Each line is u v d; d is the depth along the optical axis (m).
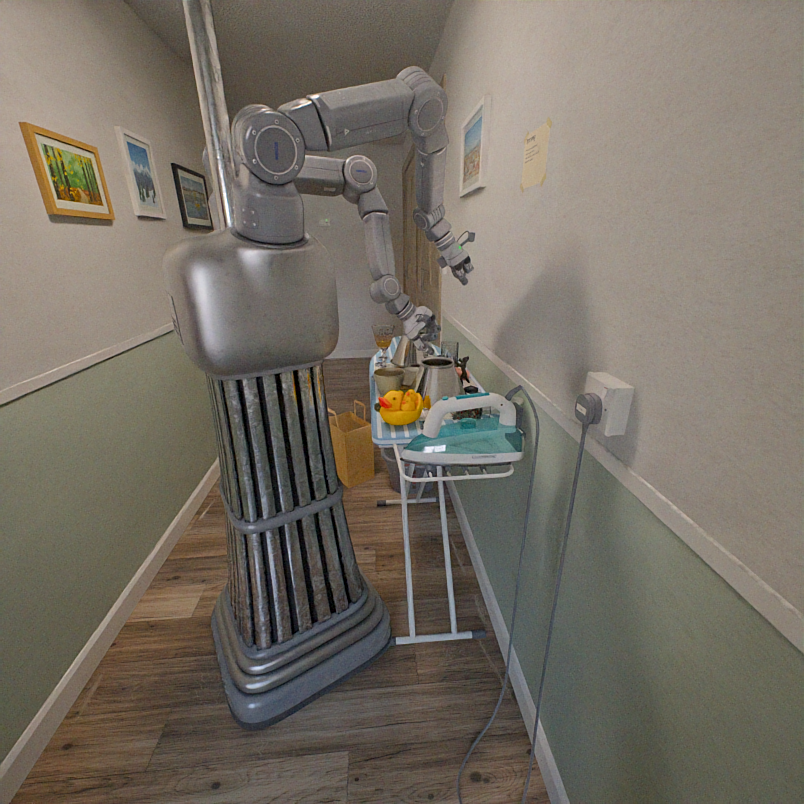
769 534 0.420
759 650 0.436
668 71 0.530
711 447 0.488
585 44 0.722
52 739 1.129
